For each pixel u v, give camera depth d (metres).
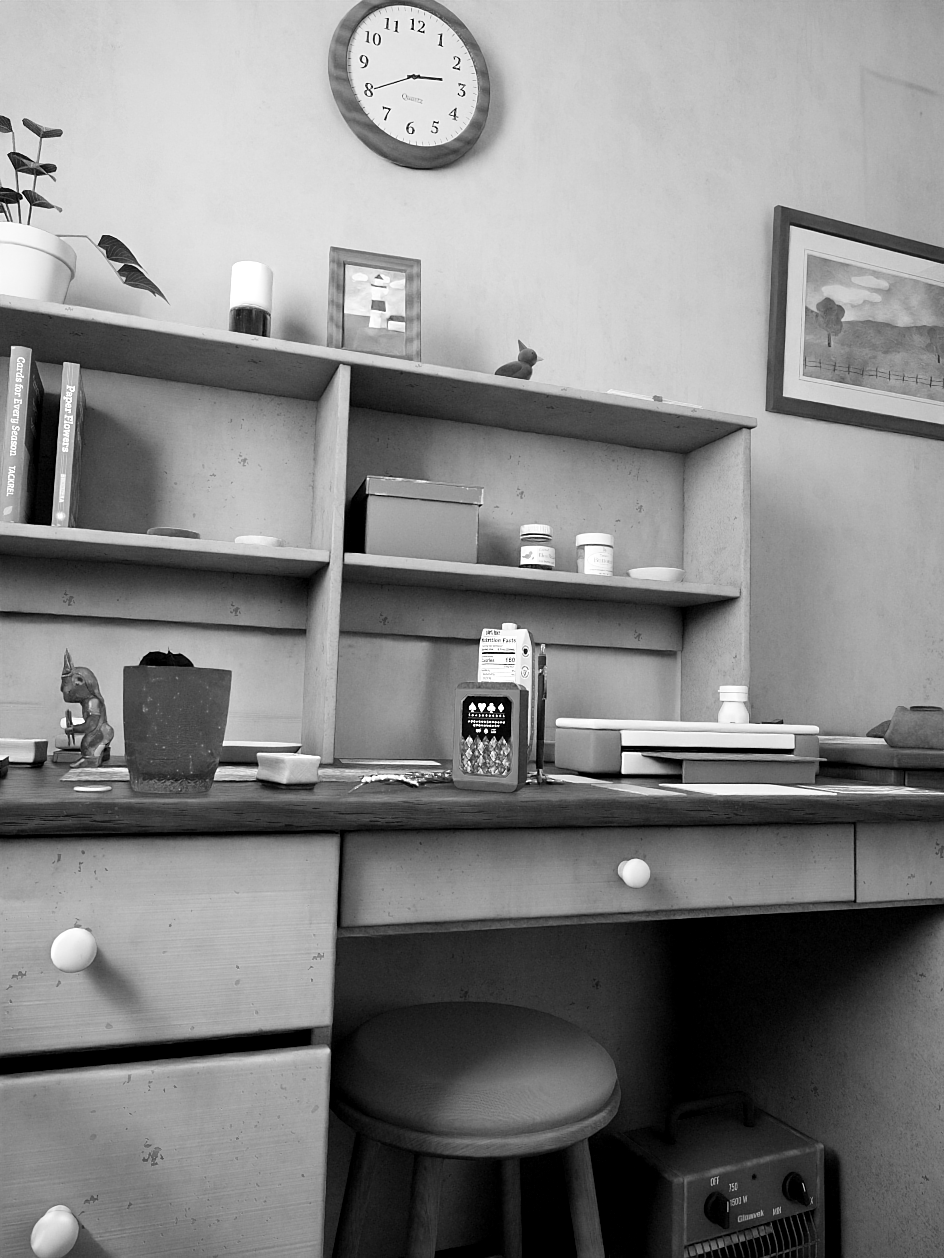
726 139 1.695
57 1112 0.658
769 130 1.731
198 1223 0.685
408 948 1.313
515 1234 1.099
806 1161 1.068
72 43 1.309
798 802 0.884
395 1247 1.275
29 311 1.070
